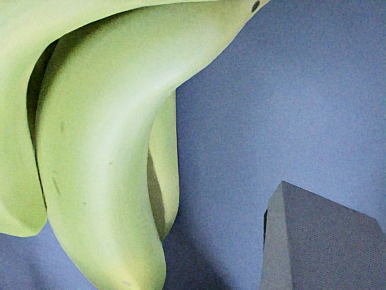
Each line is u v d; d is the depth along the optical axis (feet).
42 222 0.674
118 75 0.550
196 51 0.537
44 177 0.650
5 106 0.550
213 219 0.883
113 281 0.764
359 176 0.715
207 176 0.858
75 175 0.629
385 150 0.681
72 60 0.557
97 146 0.601
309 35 0.683
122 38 0.533
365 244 0.206
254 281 0.883
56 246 1.155
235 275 0.901
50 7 0.445
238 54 0.749
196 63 0.542
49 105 0.591
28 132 0.611
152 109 0.597
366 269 0.192
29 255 1.229
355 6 0.637
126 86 0.556
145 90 0.556
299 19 0.682
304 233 0.195
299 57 0.701
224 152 0.823
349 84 0.677
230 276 0.908
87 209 0.661
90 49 0.545
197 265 0.942
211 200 0.871
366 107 0.675
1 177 0.596
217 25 0.533
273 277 0.185
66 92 0.574
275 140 0.766
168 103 0.767
